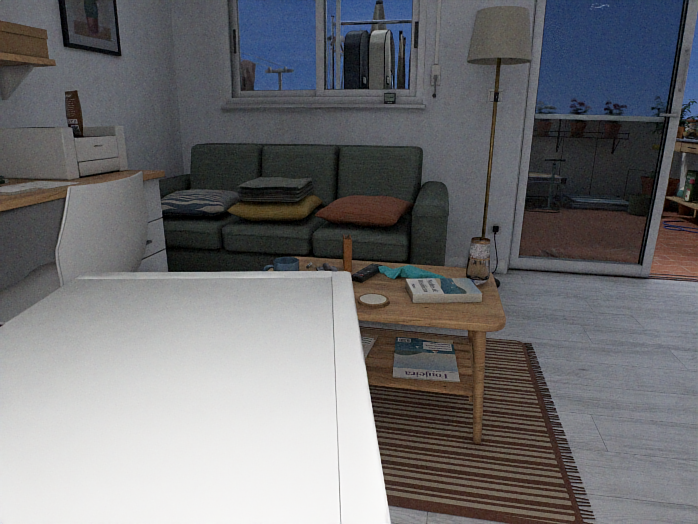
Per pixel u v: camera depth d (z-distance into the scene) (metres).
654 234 2.815
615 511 1.139
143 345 0.397
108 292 0.518
